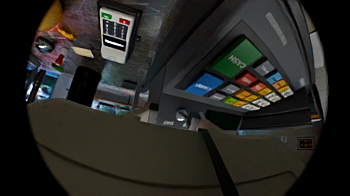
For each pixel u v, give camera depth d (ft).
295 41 0.261
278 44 0.287
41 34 0.745
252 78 0.435
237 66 0.374
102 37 0.759
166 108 0.624
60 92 5.315
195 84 0.486
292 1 0.219
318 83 3.081
